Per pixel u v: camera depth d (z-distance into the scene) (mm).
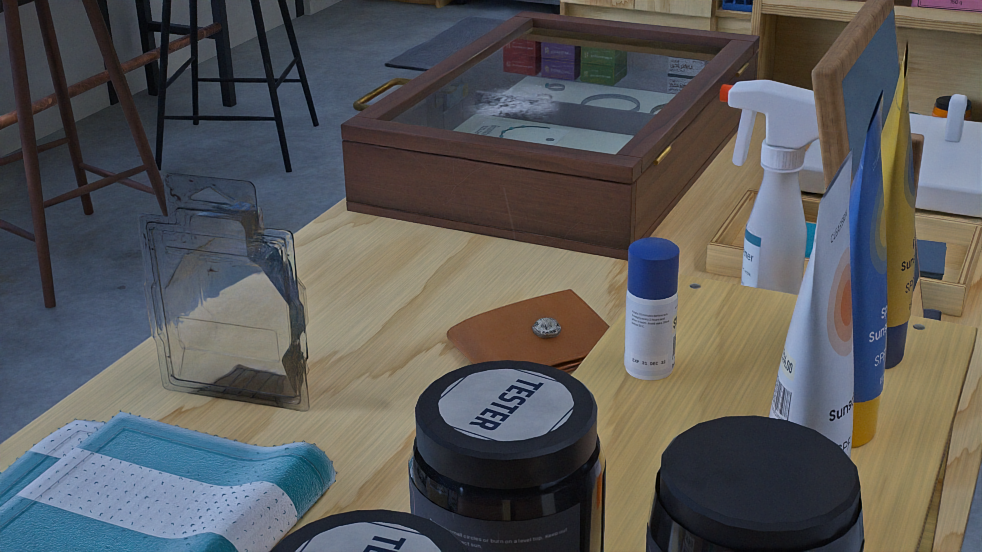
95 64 3809
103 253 2984
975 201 1264
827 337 520
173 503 855
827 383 531
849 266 536
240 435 964
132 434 930
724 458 456
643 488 610
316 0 4761
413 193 1281
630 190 1179
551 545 474
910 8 2466
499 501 464
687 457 457
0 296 2803
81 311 2735
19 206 3235
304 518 874
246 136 3642
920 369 700
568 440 466
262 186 3319
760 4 2579
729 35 1525
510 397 491
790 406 541
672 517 445
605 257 1218
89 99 3812
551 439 466
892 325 687
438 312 1129
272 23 4588
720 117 1422
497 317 1073
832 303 517
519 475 462
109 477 884
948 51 2611
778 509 429
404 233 1274
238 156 3508
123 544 818
